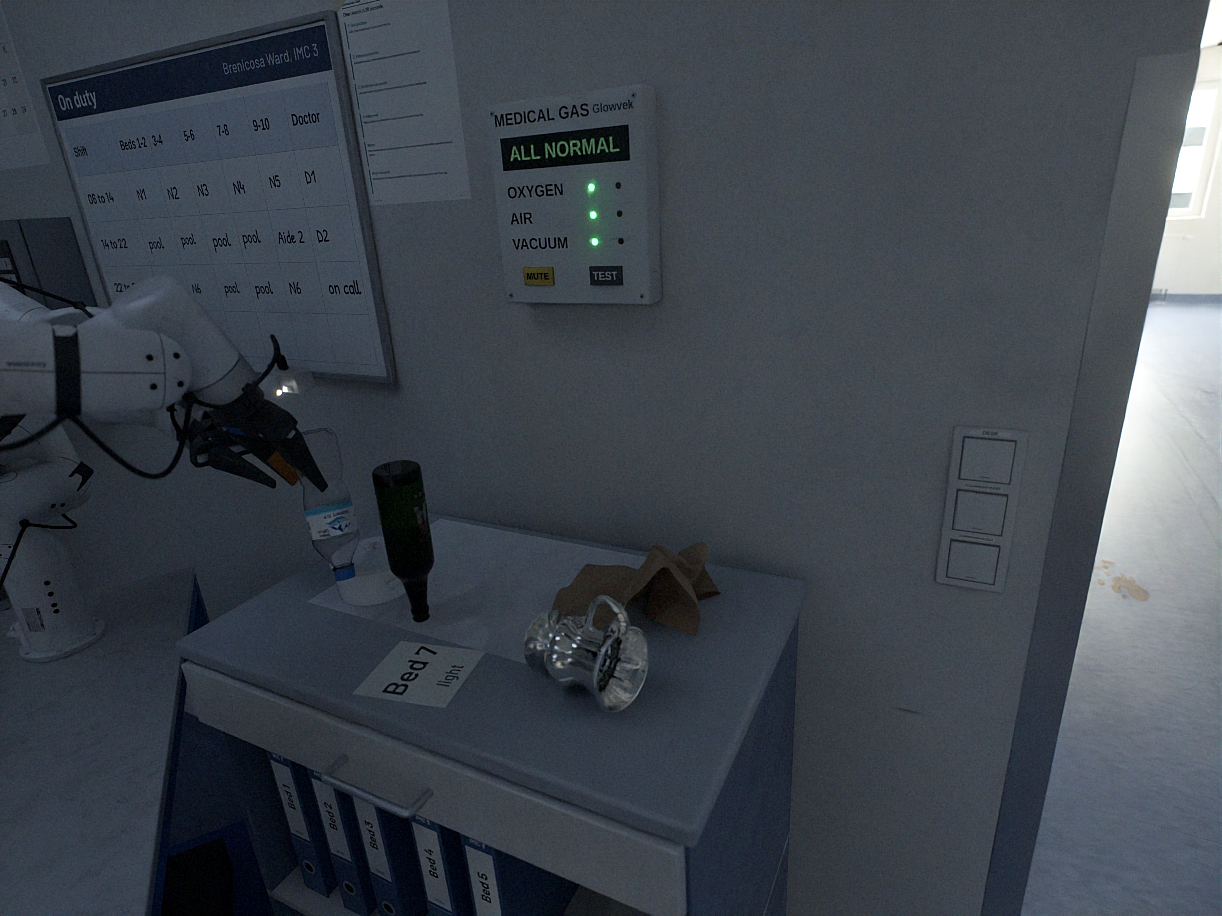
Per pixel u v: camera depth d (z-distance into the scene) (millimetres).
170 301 699
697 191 926
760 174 884
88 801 899
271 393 841
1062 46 713
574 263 993
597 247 969
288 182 1226
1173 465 3738
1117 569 2806
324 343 1322
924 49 765
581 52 933
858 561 1002
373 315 1242
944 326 849
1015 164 763
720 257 942
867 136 817
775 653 847
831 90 818
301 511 1552
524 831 718
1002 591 917
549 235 996
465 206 1095
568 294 1015
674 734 727
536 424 1177
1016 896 1070
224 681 901
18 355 561
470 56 1006
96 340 599
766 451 1008
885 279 860
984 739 1007
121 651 1212
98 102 1377
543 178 970
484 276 1123
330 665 872
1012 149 760
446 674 838
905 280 851
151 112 1320
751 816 872
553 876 994
